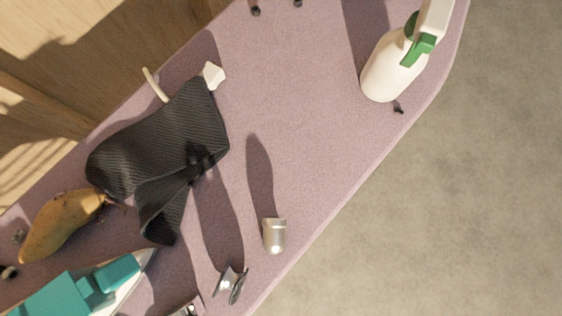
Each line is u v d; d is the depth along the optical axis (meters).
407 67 0.349
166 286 0.419
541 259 1.274
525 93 1.431
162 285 0.419
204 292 0.417
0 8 0.456
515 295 1.243
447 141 1.379
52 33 0.542
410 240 1.286
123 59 0.713
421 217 1.306
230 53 0.494
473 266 1.266
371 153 0.461
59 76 0.612
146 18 0.682
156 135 0.456
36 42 0.531
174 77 0.484
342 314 1.223
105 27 0.617
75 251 0.427
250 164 0.456
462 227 1.299
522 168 1.355
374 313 1.224
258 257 0.428
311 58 0.493
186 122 0.449
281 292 1.238
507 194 1.330
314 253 1.271
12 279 0.413
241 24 0.505
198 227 0.436
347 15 0.511
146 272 0.422
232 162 0.456
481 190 1.333
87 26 0.585
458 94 1.427
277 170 0.454
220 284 0.347
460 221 1.304
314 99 0.478
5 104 0.468
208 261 0.426
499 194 1.330
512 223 1.304
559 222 1.307
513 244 1.286
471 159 1.362
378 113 0.474
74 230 0.412
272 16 0.509
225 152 0.454
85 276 0.338
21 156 0.675
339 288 1.243
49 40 0.547
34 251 0.388
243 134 0.465
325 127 0.469
